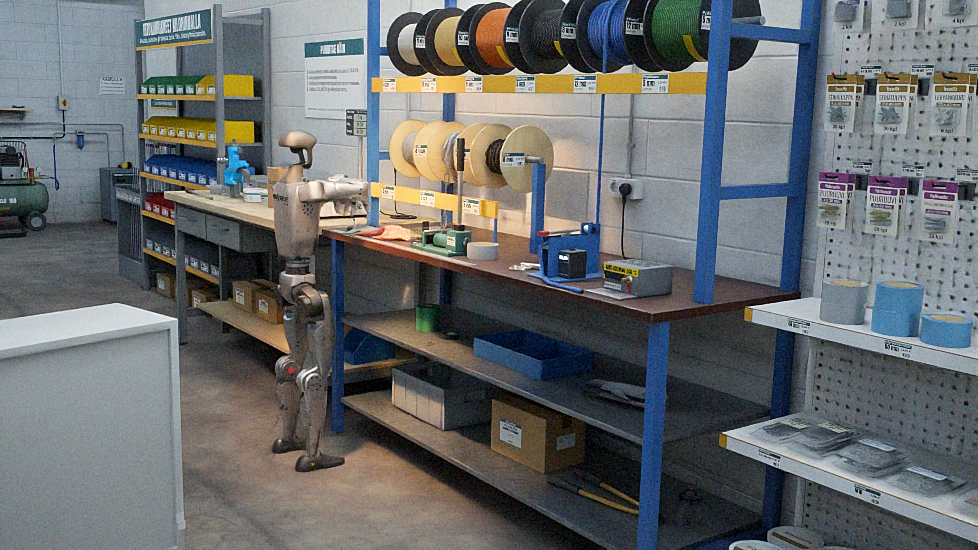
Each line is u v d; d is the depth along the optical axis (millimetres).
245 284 5651
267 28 5876
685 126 3261
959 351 2228
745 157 3068
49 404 2710
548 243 3018
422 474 3800
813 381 2874
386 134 4865
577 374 3361
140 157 7098
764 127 3000
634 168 3471
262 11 5853
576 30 3094
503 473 3402
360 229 3988
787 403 2995
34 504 2714
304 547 3154
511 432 3525
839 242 2763
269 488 3626
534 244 3539
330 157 5380
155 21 6555
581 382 3264
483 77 3442
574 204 3751
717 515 3093
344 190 3659
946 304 2521
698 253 2694
